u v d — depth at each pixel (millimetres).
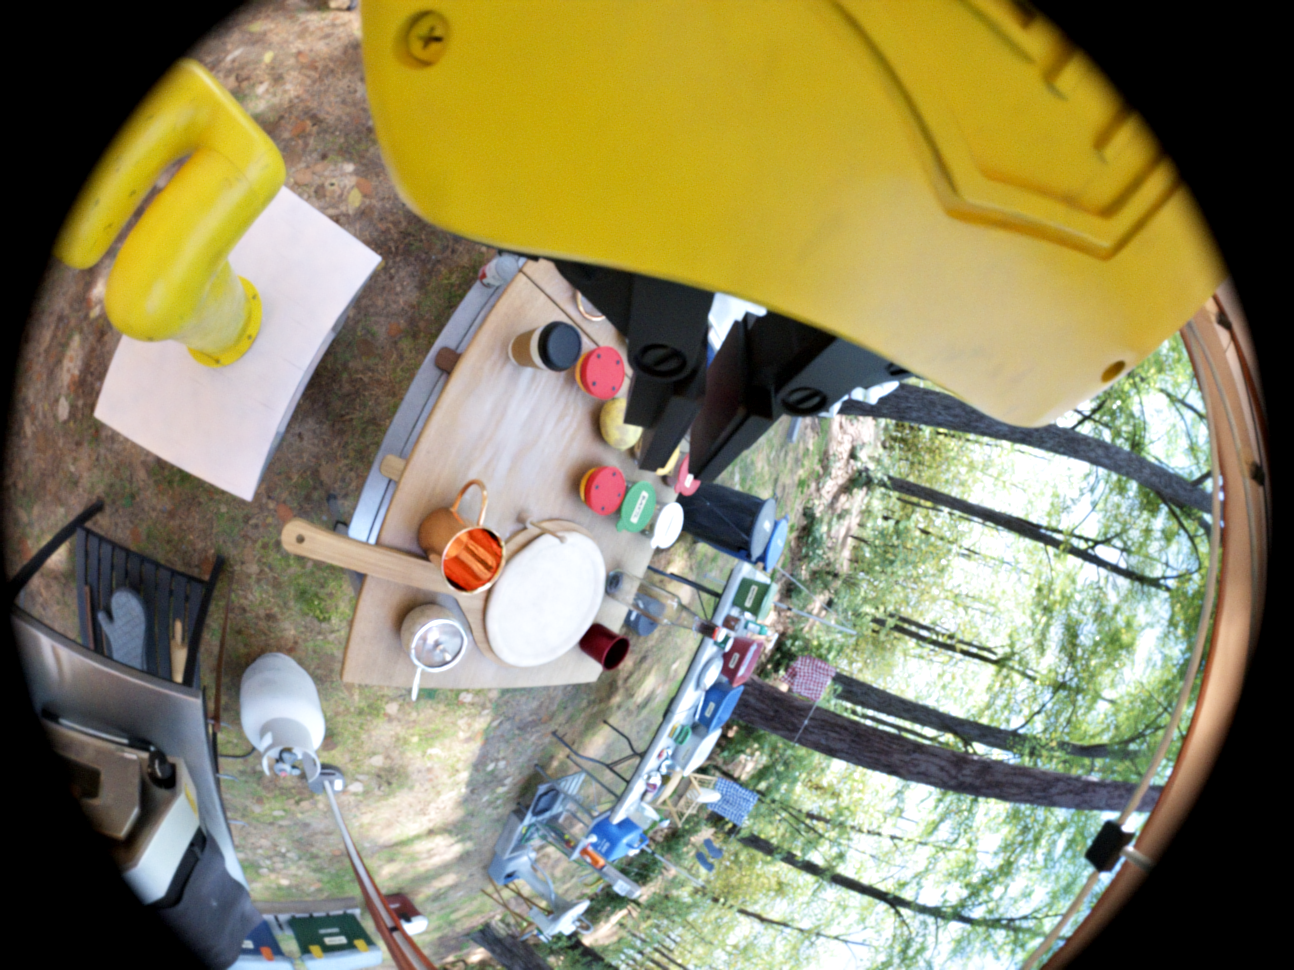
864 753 3225
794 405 70
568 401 579
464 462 466
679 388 68
